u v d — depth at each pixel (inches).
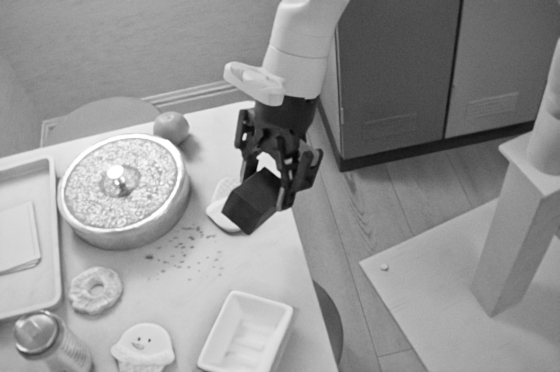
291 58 27.22
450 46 58.58
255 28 74.44
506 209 48.14
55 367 27.83
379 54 57.83
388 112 64.65
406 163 73.69
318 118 79.86
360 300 63.11
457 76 62.13
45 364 27.32
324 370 29.51
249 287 32.89
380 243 67.13
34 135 75.10
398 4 53.40
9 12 65.46
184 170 36.14
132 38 72.04
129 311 32.69
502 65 61.98
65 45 70.77
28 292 33.92
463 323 59.58
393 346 59.51
